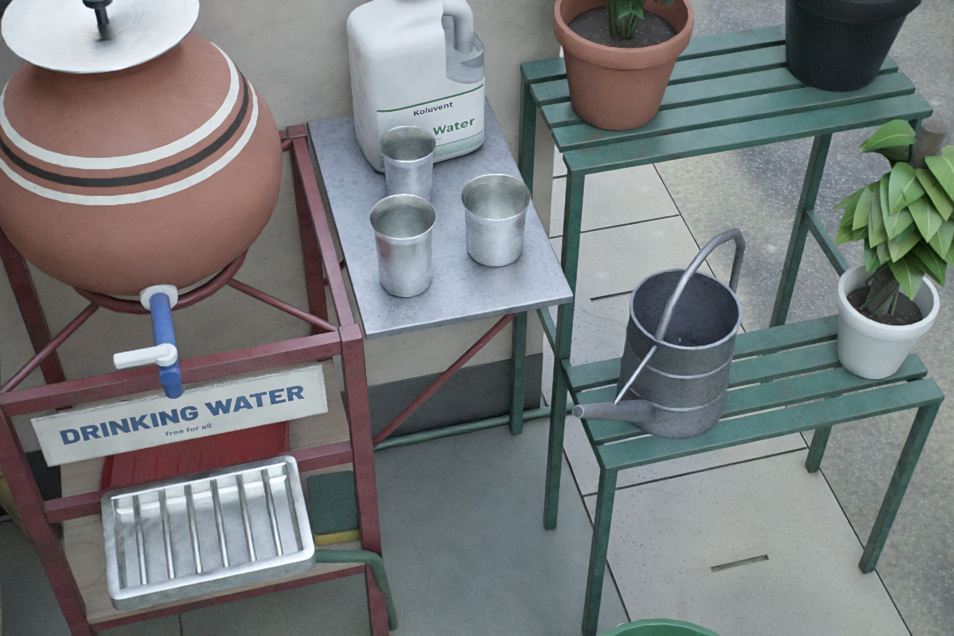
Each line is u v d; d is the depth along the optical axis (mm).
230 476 1498
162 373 1282
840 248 2535
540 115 1797
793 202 2626
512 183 1482
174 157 1284
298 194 1725
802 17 1588
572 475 2168
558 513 2108
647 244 2541
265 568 1412
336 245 1871
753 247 2536
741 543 2070
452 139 1596
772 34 1739
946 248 1539
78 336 1869
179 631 1960
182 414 1433
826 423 1702
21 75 1334
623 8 1443
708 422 1678
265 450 1842
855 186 2661
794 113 1638
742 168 2698
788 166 2703
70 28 1273
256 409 1458
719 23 3056
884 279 1663
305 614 1980
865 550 2008
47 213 1294
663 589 2012
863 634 1961
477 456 2187
